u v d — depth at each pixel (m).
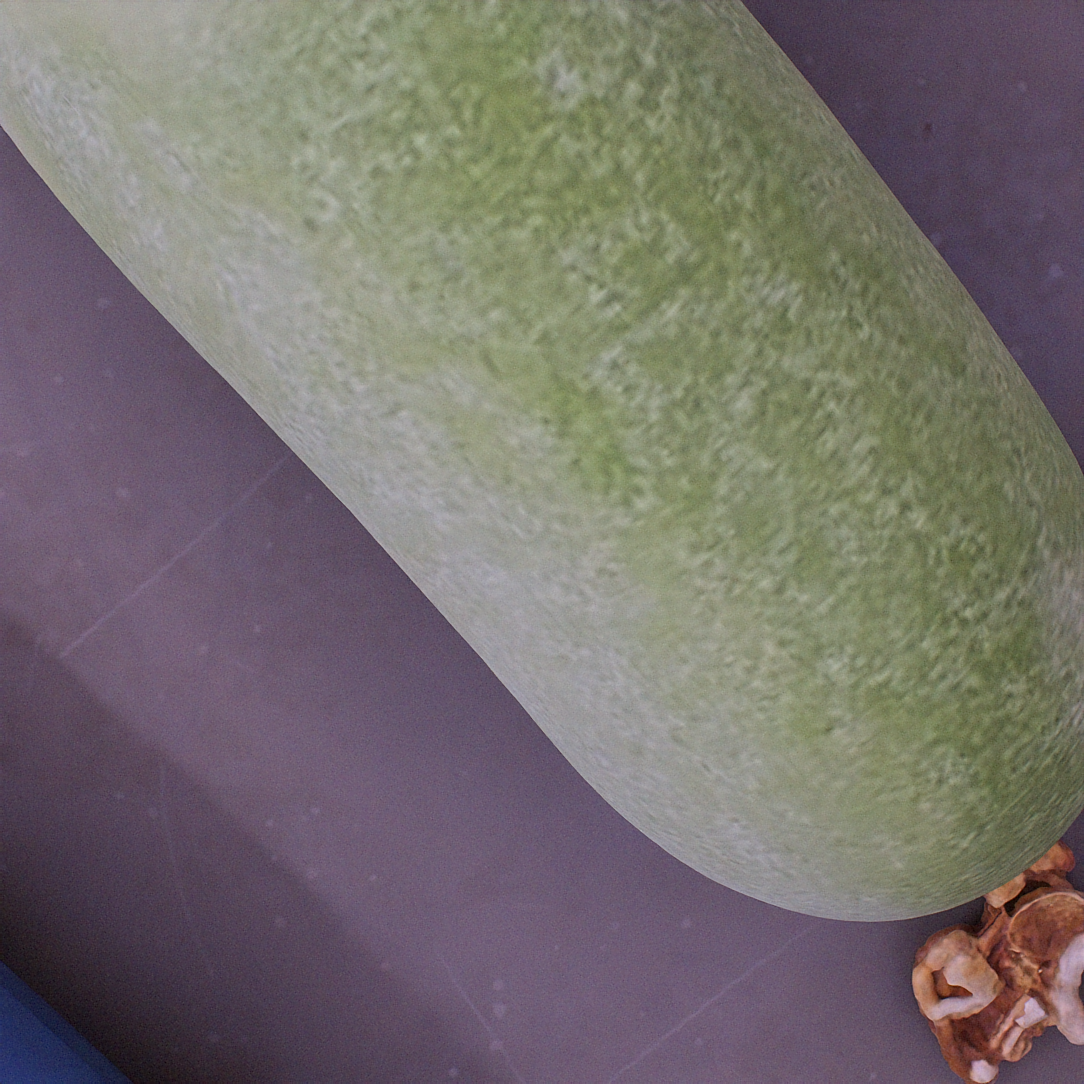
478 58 0.193
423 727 0.285
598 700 0.216
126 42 0.199
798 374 0.201
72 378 0.273
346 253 0.197
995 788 0.222
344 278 0.198
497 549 0.208
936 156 0.274
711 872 0.238
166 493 0.277
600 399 0.197
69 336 0.272
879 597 0.207
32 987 0.289
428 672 0.284
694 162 0.198
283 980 0.291
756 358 0.200
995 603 0.213
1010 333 0.279
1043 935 0.287
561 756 0.287
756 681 0.209
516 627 0.215
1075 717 0.226
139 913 0.288
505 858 0.290
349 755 0.285
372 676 0.283
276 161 0.196
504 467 0.202
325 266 0.198
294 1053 0.293
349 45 0.193
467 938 0.291
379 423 0.205
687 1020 0.296
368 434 0.206
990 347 0.222
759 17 0.270
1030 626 0.217
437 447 0.203
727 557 0.203
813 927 0.294
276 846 0.287
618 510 0.202
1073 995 0.289
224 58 0.195
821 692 0.209
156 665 0.281
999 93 0.273
